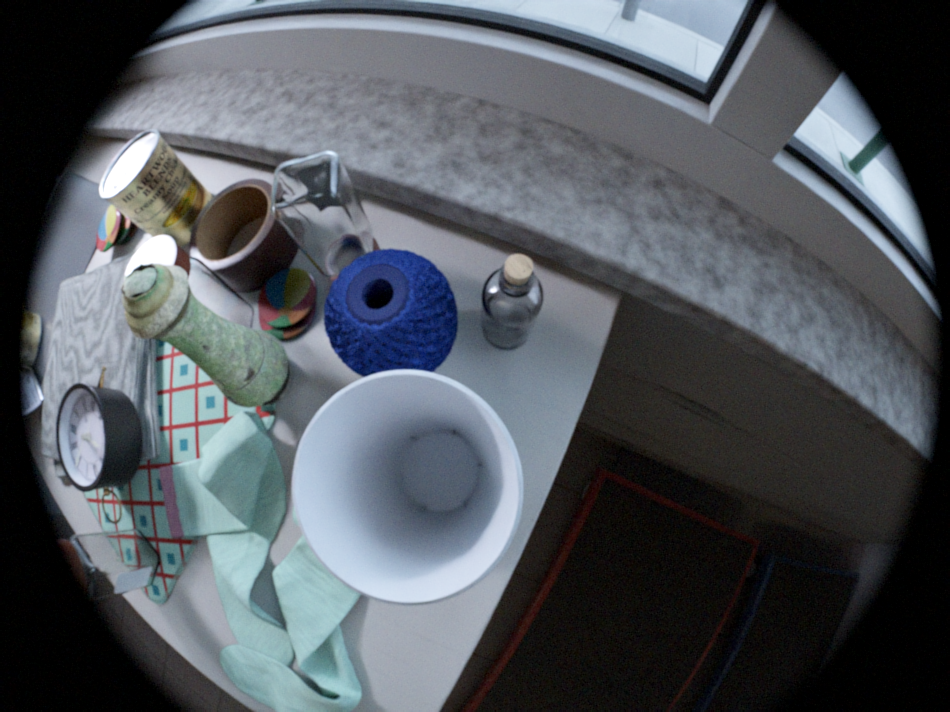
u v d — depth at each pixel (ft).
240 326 0.699
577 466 3.533
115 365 0.847
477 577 0.393
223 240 0.977
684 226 0.839
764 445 1.749
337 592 0.765
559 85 0.801
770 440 1.640
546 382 0.908
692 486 3.464
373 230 1.017
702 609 2.641
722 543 2.798
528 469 0.856
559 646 2.602
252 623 0.732
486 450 0.642
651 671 2.499
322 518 0.453
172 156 0.803
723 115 0.653
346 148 0.898
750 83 0.538
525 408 0.892
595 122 0.865
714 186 0.857
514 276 0.616
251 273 0.888
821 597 2.551
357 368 0.718
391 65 0.918
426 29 0.783
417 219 1.026
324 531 0.440
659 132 0.797
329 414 0.456
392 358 0.683
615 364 1.717
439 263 0.989
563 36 0.739
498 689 2.494
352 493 0.568
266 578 0.775
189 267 0.636
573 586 2.743
